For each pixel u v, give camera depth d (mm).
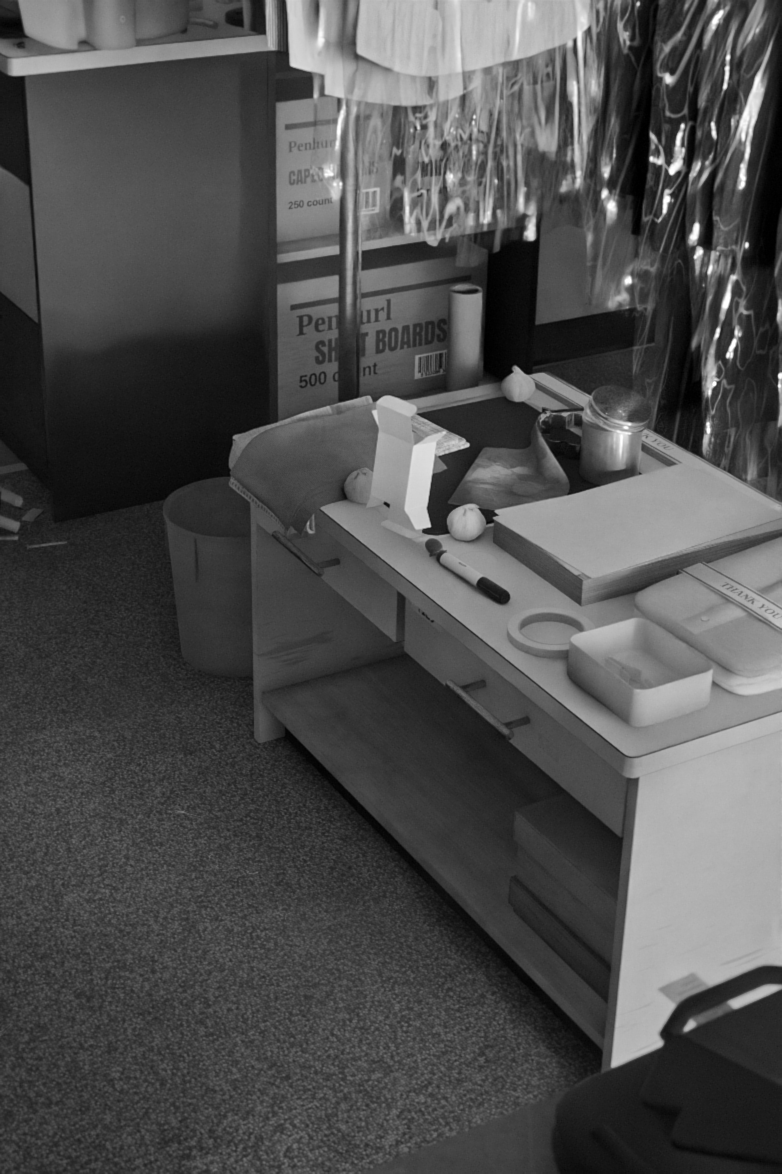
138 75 3378
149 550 3576
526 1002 2442
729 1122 980
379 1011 2421
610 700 2079
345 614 2959
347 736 2830
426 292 4021
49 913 2586
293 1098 2276
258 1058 2338
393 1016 2413
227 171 3546
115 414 3640
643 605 2230
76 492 3667
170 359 3651
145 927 2564
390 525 2493
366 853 2726
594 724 2064
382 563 2412
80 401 3590
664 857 2120
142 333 3597
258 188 3594
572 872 2297
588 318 4504
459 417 2819
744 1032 1049
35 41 3356
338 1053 2349
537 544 2363
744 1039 1044
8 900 2610
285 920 2584
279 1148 2202
